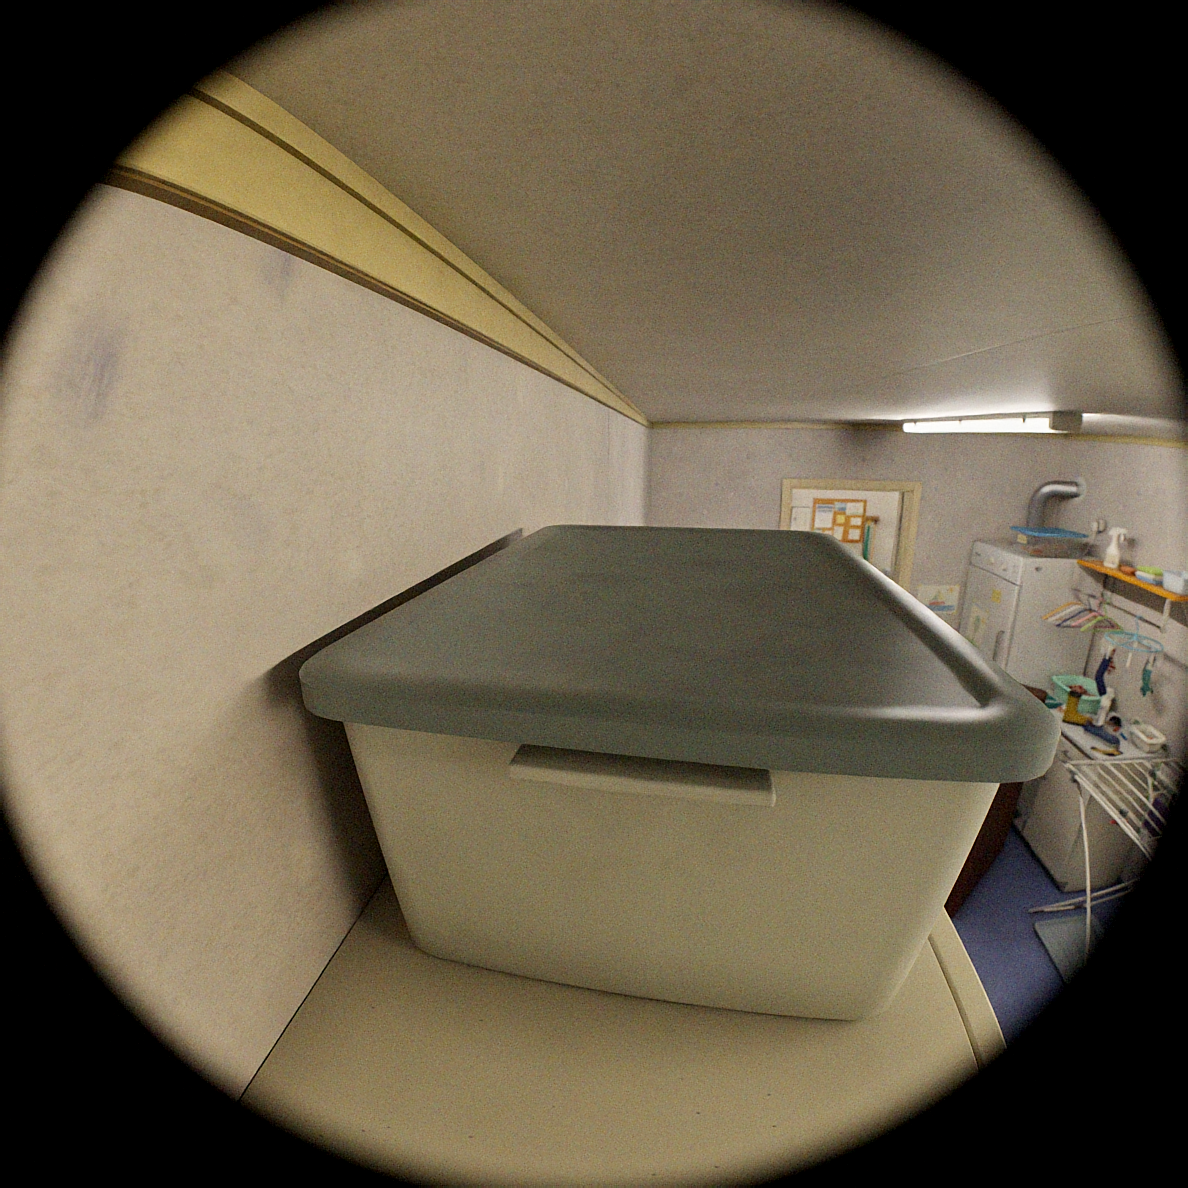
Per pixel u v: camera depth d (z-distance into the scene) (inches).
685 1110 7.43
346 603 10.86
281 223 7.55
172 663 6.73
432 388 14.42
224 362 7.37
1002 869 112.07
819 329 23.92
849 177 9.39
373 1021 8.86
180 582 6.85
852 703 7.41
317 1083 7.57
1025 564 119.66
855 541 264.42
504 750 8.09
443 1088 7.75
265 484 8.43
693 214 11.65
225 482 7.58
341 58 5.88
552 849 8.53
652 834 8.03
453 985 9.71
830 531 265.12
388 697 7.71
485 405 18.60
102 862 5.49
